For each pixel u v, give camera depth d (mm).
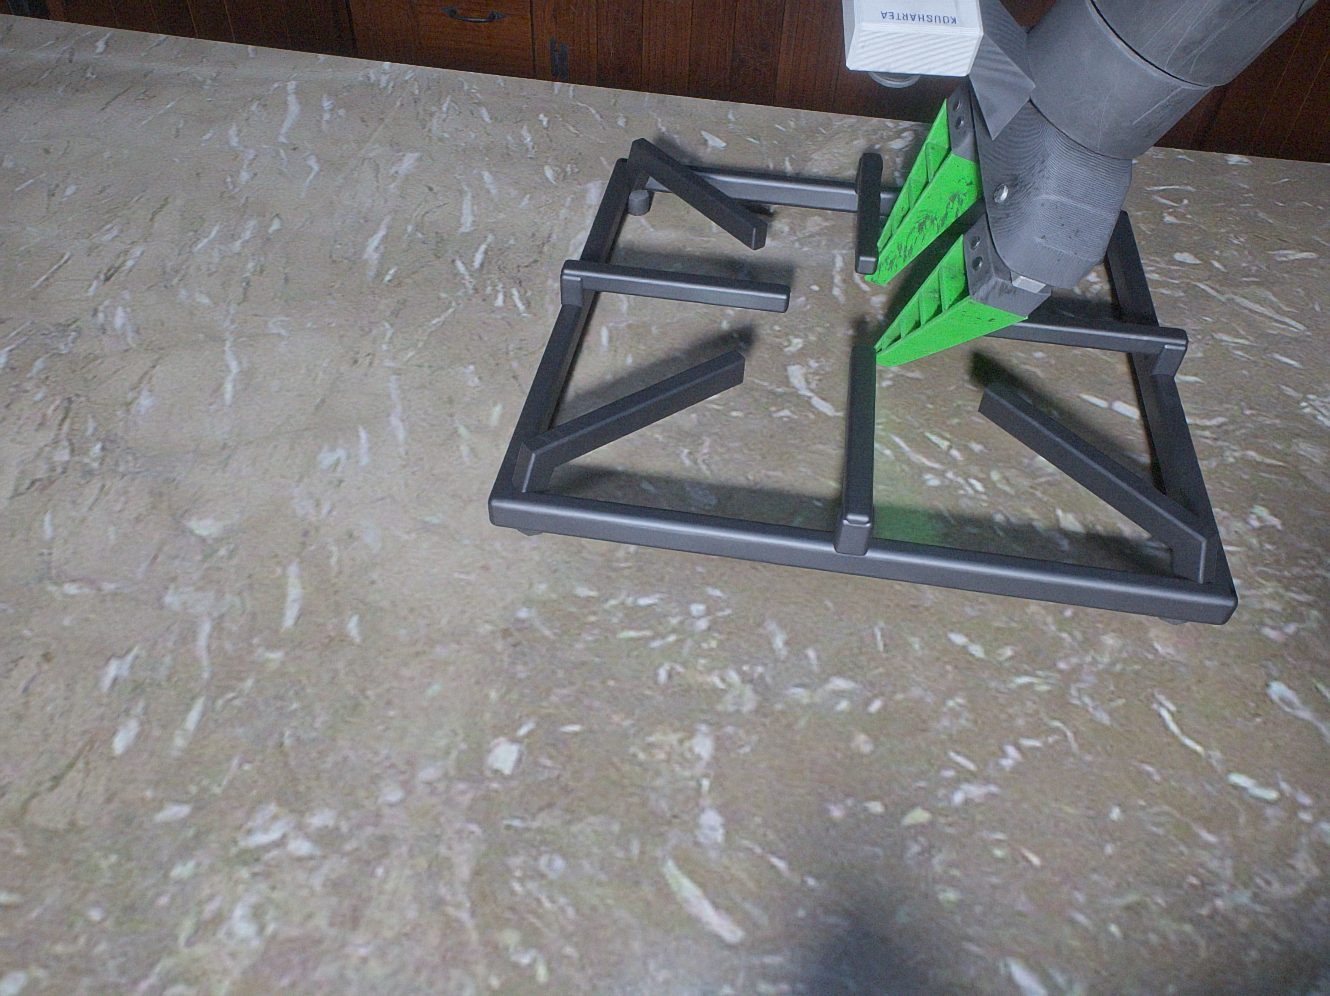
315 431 406
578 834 295
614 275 422
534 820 298
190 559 359
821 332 461
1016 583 343
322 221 508
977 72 324
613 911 281
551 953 272
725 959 273
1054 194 331
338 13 2020
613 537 356
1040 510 390
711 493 390
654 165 491
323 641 338
